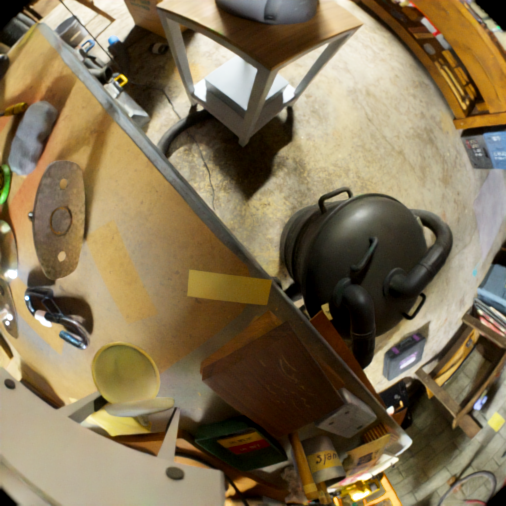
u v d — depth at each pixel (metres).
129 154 0.154
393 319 0.607
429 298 1.387
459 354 1.366
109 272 0.176
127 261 0.176
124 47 0.690
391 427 0.320
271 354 0.170
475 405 0.831
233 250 0.185
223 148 0.988
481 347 1.361
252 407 0.185
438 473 0.695
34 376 0.195
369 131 1.031
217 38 0.293
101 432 0.234
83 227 0.160
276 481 0.329
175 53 0.448
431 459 0.913
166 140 0.894
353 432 0.244
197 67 0.847
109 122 0.142
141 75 0.812
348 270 0.550
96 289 0.178
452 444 0.861
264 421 0.194
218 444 0.245
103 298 0.181
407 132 1.047
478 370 1.239
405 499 0.683
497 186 1.257
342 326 0.609
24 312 0.171
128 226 0.169
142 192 0.164
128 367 0.137
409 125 1.036
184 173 0.997
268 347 0.168
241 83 0.696
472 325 1.380
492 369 0.886
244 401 0.182
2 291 0.157
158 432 0.235
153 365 0.116
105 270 0.175
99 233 0.166
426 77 0.929
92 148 0.146
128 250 0.173
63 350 0.189
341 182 1.091
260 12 0.236
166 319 0.192
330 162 1.059
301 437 0.270
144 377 0.134
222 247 0.183
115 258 0.173
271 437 0.249
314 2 0.213
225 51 0.833
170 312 0.191
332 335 0.314
